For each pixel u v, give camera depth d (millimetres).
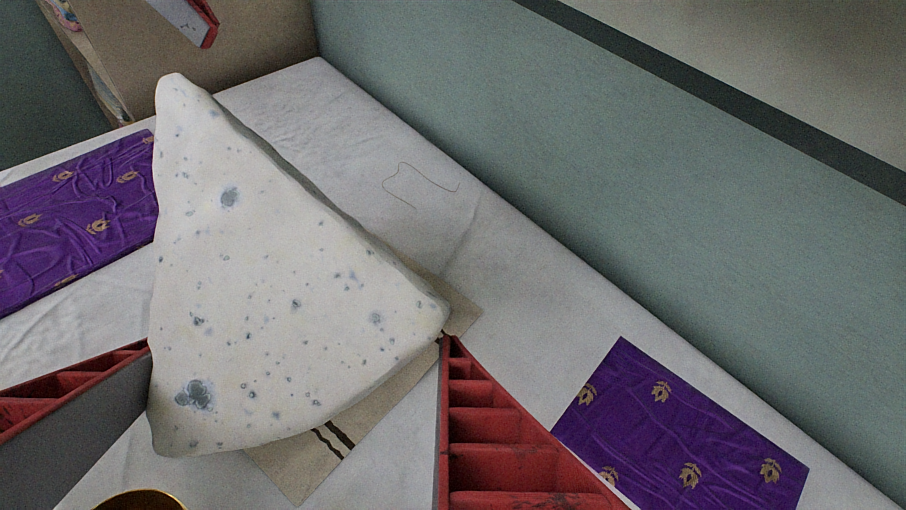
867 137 314
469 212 609
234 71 759
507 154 597
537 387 468
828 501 419
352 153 666
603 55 427
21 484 91
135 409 124
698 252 458
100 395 111
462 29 544
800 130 340
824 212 356
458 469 90
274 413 123
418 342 124
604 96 448
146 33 642
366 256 127
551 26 452
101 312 489
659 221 474
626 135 452
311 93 748
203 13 166
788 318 422
